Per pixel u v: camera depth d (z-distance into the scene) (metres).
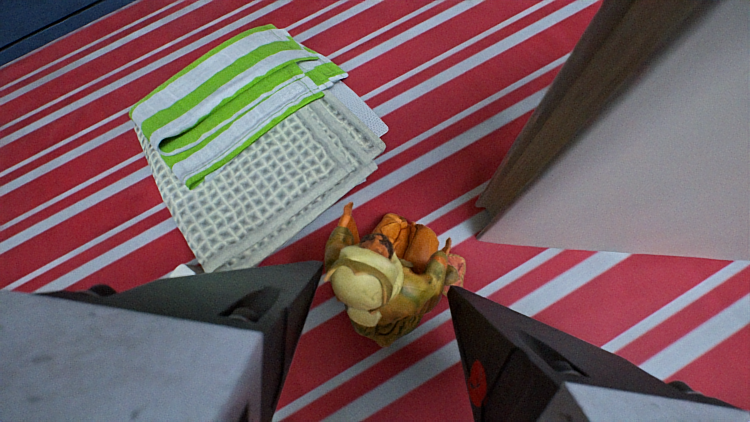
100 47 0.271
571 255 0.161
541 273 0.159
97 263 0.194
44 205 0.216
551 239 0.146
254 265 0.172
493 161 0.185
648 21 0.056
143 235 0.197
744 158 0.065
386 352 0.155
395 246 0.152
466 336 0.091
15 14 0.384
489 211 0.170
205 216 0.173
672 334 0.143
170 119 0.185
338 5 0.251
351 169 0.179
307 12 0.253
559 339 0.073
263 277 0.077
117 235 0.200
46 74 0.267
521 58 0.210
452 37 0.224
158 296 0.054
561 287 0.156
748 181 0.074
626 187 0.085
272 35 0.224
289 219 0.177
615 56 0.065
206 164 0.179
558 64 0.204
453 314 0.104
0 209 0.220
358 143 0.190
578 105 0.080
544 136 0.098
